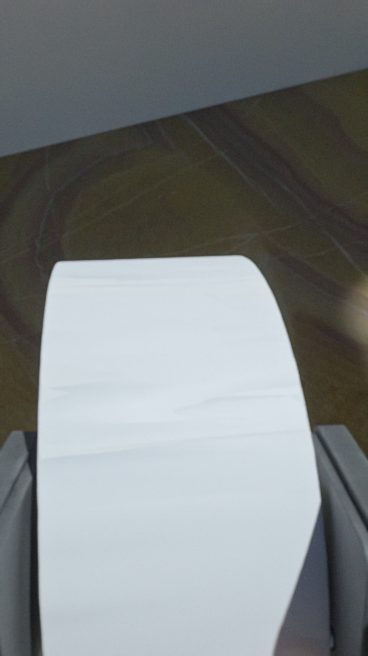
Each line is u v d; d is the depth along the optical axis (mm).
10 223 720
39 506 87
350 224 651
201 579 87
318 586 89
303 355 568
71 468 89
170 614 86
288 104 777
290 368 100
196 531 88
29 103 736
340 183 687
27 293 655
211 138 759
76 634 85
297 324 588
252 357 101
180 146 758
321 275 618
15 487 89
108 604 85
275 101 784
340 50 766
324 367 558
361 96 767
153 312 108
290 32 730
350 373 551
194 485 90
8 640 78
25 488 89
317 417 532
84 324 104
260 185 702
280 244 648
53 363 98
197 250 658
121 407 94
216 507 89
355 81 786
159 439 92
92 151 775
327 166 705
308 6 707
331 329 580
